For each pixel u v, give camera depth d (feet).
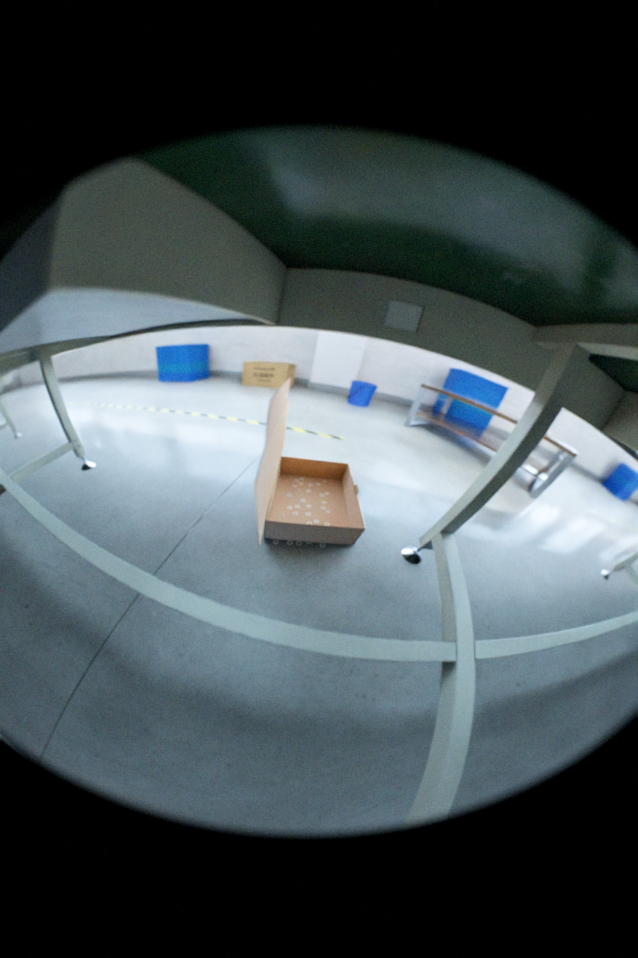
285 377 6.912
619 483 4.974
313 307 0.932
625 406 0.537
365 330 0.978
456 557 1.257
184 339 7.638
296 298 0.904
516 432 0.890
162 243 0.206
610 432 0.706
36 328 0.326
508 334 0.721
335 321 0.974
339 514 2.242
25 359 1.339
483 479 1.134
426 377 6.962
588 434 5.566
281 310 0.974
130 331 1.179
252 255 0.494
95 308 0.367
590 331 0.294
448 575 1.136
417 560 1.779
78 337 0.860
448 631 0.847
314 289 0.845
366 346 6.723
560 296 0.255
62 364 9.355
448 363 6.304
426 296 0.734
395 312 0.861
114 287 0.219
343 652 0.723
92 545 0.940
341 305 0.894
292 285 0.842
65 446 1.808
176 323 1.078
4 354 0.443
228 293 0.556
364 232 0.337
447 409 5.860
